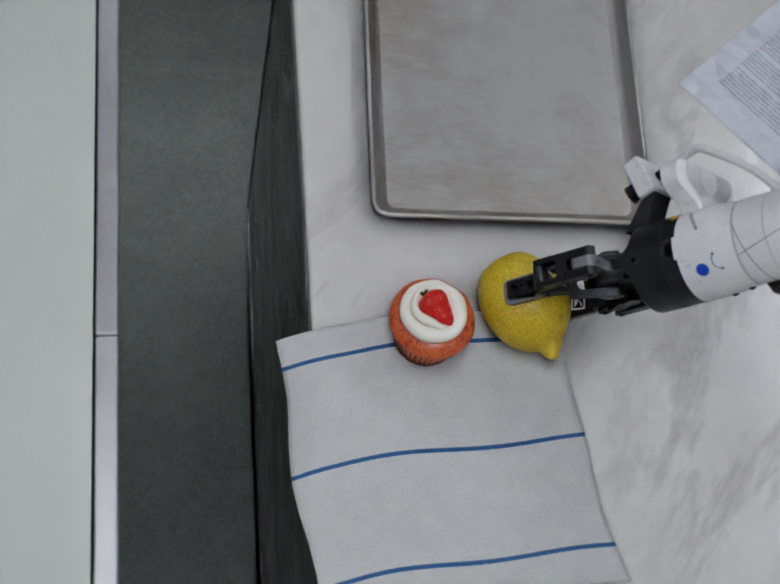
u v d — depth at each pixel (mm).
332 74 1438
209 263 2272
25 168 1314
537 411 1318
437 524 1260
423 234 1378
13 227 1288
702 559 1282
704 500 1306
